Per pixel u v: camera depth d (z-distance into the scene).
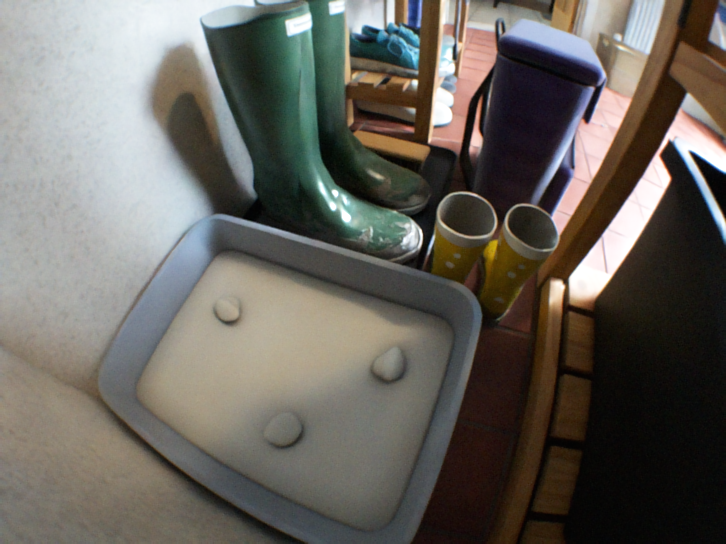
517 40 0.306
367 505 0.289
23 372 0.180
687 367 0.160
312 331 0.418
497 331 0.450
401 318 0.426
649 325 0.240
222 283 0.465
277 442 0.318
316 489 0.301
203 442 0.327
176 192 0.416
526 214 0.362
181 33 0.300
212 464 0.294
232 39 0.252
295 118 0.355
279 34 0.258
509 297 0.395
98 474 0.147
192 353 0.398
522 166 0.451
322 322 0.425
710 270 0.142
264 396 0.366
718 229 0.136
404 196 0.549
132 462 0.216
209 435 0.333
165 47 0.289
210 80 0.393
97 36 0.191
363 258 0.398
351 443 0.333
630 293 0.298
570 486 0.269
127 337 0.348
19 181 0.173
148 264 0.399
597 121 0.858
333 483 0.305
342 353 0.399
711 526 0.057
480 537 0.284
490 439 0.360
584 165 0.693
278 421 0.328
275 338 0.412
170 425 0.336
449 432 0.276
